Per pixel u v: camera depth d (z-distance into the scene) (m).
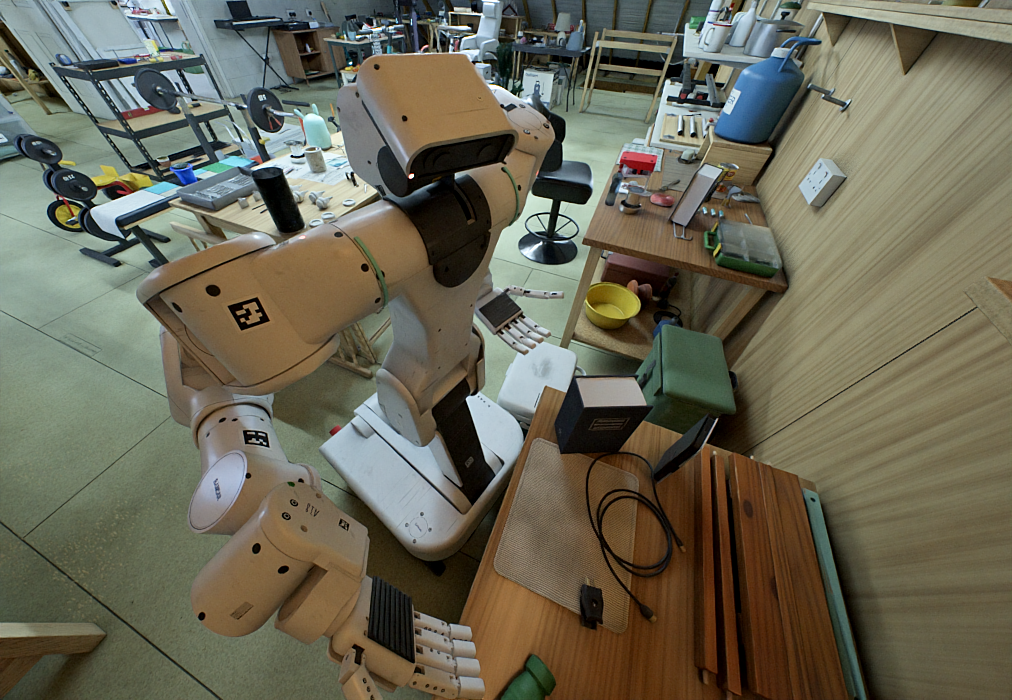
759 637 0.461
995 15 0.495
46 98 4.744
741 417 1.006
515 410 1.223
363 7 6.689
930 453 0.500
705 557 0.536
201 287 0.265
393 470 0.994
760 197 1.399
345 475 0.983
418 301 0.396
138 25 8.266
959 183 0.594
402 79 0.269
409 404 0.579
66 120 4.137
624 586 0.524
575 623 0.498
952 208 0.591
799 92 1.368
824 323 0.801
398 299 0.406
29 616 1.025
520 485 0.628
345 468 0.993
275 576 0.267
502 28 6.610
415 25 6.297
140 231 1.967
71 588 1.074
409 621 0.345
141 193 1.980
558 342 1.881
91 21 3.546
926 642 0.435
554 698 0.445
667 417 0.988
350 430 1.076
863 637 0.506
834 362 0.733
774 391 0.897
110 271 2.169
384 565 1.145
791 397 0.827
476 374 0.776
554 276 2.300
